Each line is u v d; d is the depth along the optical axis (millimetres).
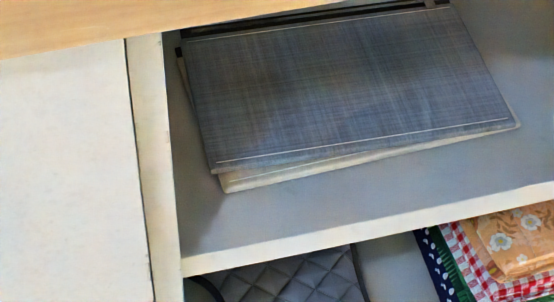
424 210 719
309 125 761
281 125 761
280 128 759
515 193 731
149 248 661
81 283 637
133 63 568
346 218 714
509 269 855
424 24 837
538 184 732
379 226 718
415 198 725
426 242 989
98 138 569
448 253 953
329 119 765
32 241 605
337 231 711
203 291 979
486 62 821
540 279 877
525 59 823
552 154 751
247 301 936
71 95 546
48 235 605
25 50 483
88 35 487
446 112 768
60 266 624
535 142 760
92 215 604
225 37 830
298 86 789
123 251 628
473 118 763
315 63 807
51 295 638
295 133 756
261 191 732
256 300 936
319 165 741
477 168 743
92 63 537
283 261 966
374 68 802
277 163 740
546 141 760
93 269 632
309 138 752
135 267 639
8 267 614
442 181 735
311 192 730
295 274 955
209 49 820
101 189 593
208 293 977
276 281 950
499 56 825
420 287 978
